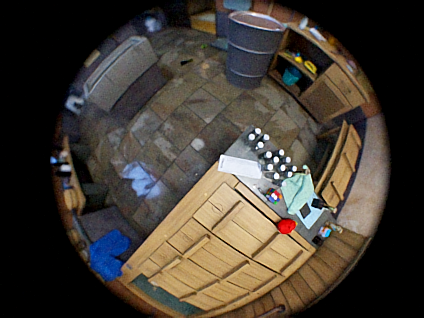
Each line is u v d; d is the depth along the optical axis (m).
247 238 0.496
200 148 1.070
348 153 0.577
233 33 0.509
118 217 0.938
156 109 1.105
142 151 1.072
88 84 0.492
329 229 0.458
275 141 1.072
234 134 1.078
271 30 0.386
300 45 0.650
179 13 0.894
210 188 0.529
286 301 0.307
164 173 1.054
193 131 1.082
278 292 0.410
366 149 0.520
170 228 0.514
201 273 0.478
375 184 0.328
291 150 1.066
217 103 1.104
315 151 1.065
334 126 1.089
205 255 0.489
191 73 1.139
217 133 1.079
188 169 1.057
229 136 1.077
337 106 0.666
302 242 0.501
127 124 1.098
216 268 0.482
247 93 1.113
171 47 1.198
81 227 0.433
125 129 1.097
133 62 0.585
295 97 1.114
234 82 1.062
